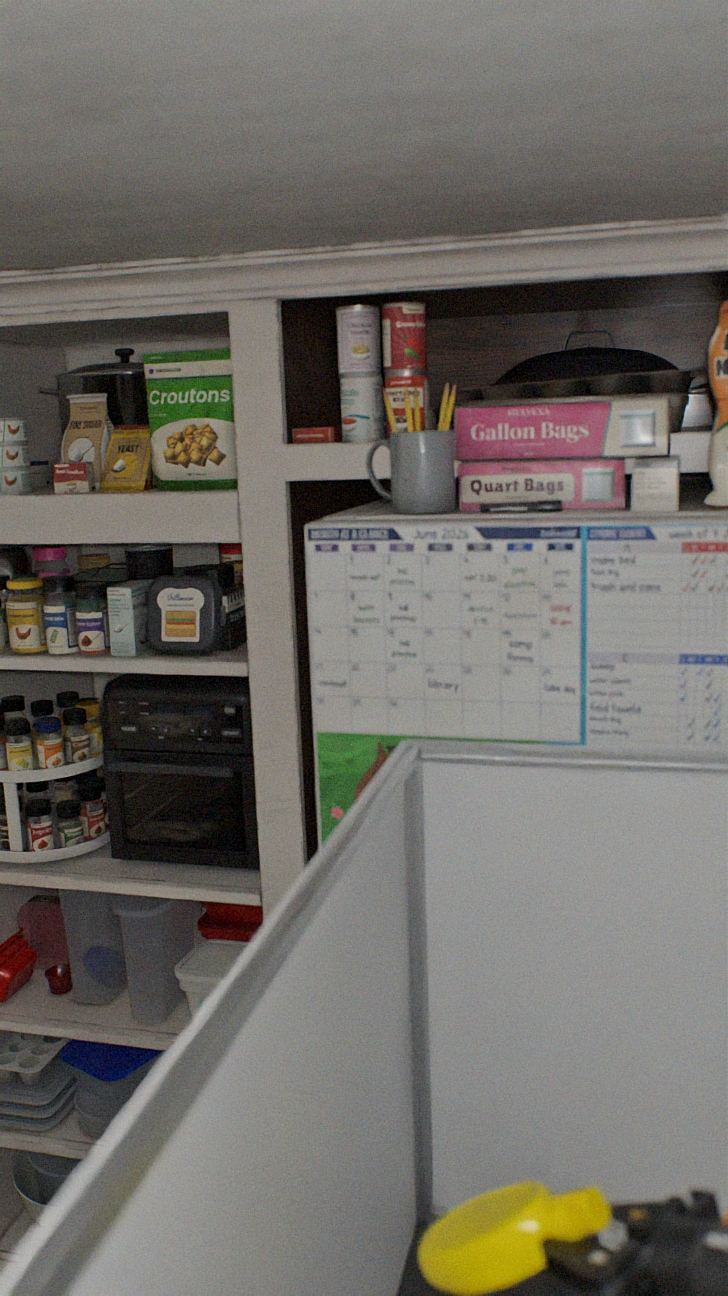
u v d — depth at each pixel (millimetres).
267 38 743
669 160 1149
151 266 1688
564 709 1424
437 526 1422
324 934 1037
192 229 1451
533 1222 846
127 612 1895
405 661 1468
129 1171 600
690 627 1362
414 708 1478
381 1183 1287
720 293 1934
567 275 1568
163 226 1422
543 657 1418
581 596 1391
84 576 2264
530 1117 1448
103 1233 572
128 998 2172
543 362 1965
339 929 1089
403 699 1479
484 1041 1442
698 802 1310
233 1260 816
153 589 1899
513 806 1367
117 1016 2107
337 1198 1098
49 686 2436
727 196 1356
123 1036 2045
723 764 1279
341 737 1516
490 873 1392
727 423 1411
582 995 1395
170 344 2398
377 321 1695
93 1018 2103
